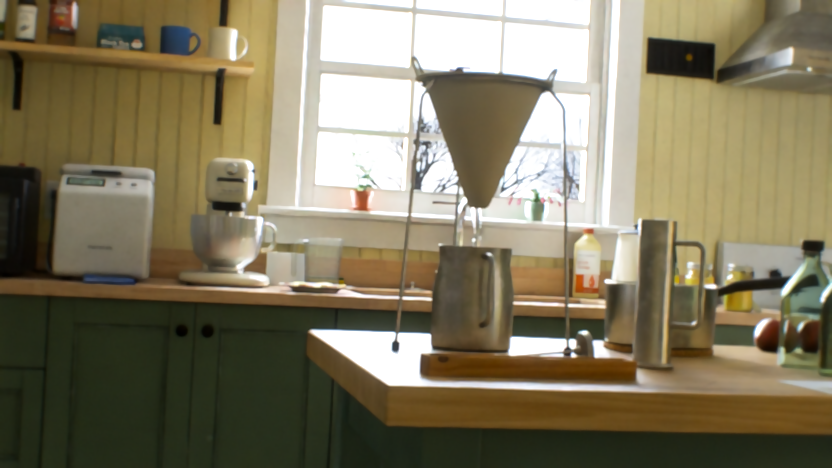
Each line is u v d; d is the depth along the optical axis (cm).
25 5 335.6
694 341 190.0
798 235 406.9
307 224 370.6
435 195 385.3
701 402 137.0
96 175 322.9
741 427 138.1
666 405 136.2
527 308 319.5
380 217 371.7
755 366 177.2
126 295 298.0
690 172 398.7
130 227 314.7
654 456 141.2
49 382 296.4
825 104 409.2
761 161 404.1
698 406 137.0
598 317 323.6
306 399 310.5
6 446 295.0
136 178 325.1
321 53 382.3
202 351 304.2
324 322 310.7
